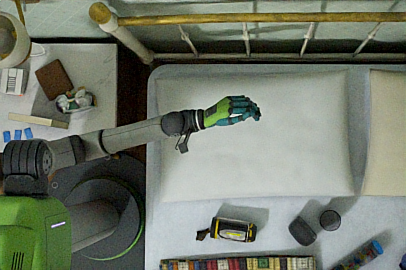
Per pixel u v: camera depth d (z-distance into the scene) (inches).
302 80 92.81
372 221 95.75
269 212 96.90
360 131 96.21
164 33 95.41
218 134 92.56
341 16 73.06
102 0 76.18
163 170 94.98
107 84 97.77
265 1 75.74
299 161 91.63
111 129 86.58
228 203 97.22
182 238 97.55
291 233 94.39
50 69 97.72
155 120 84.07
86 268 121.50
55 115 98.17
